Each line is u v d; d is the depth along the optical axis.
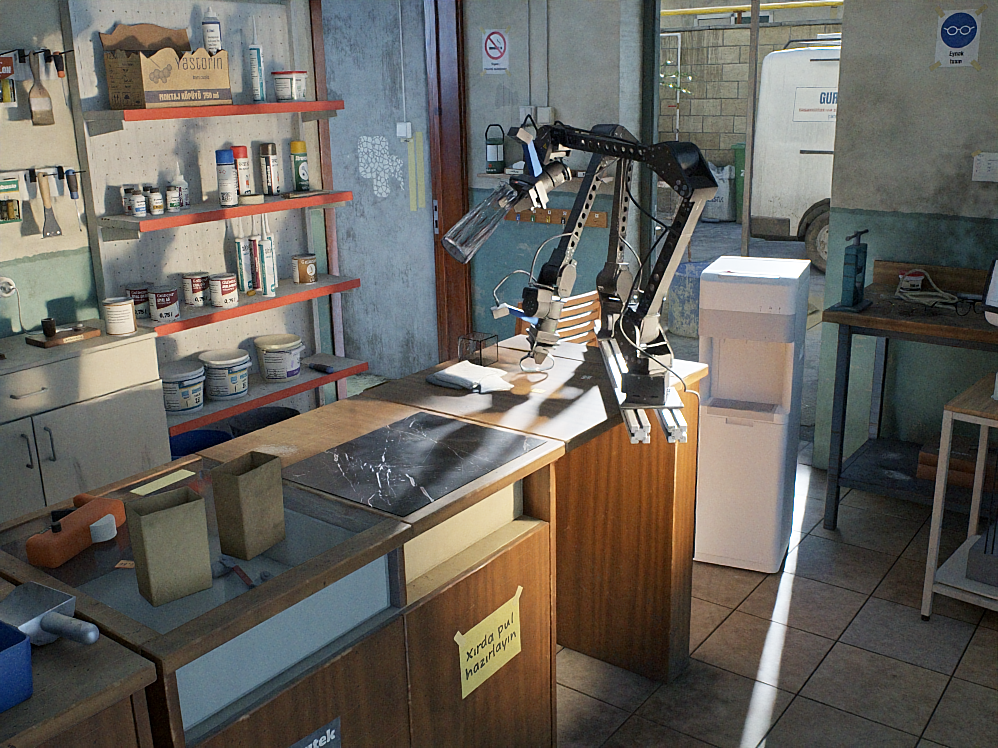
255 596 1.485
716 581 3.359
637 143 2.070
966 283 3.724
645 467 2.657
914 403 3.980
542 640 2.181
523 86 4.749
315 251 4.336
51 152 3.306
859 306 3.480
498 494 2.076
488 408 2.315
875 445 3.943
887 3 3.685
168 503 1.509
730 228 11.118
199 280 3.647
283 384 3.914
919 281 3.725
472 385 2.449
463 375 2.499
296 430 2.198
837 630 3.041
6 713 1.213
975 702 2.669
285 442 2.125
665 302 7.542
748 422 3.287
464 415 2.270
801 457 4.427
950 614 3.110
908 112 3.732
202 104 3.434
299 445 2.106
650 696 2.745
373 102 5.352
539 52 4.650
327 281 4.066
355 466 1.977
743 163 11.180
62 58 3.170
